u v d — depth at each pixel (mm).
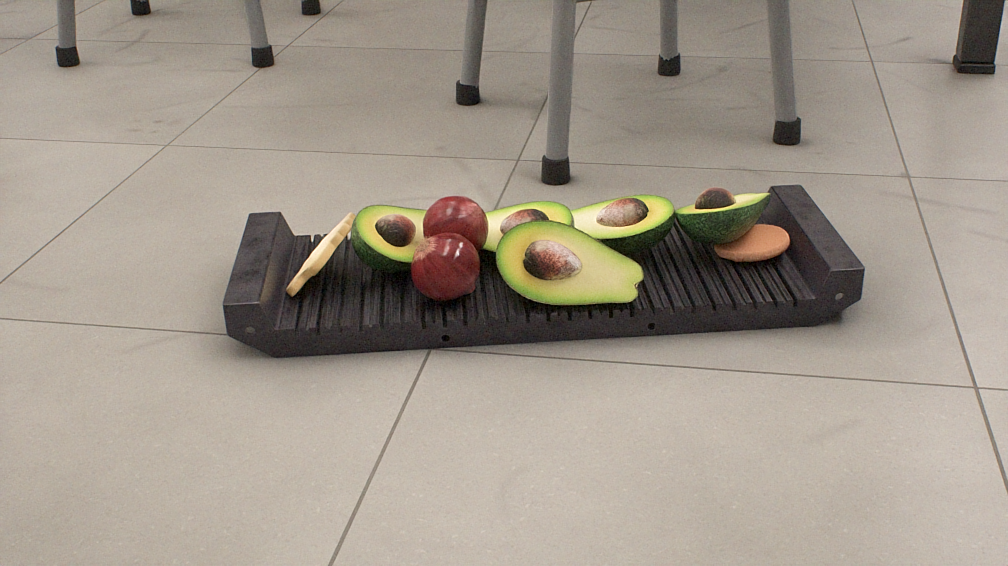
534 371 880
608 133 1329
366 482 763
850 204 1138
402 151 1295
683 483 754
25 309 988
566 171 1196
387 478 767
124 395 864
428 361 896
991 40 1467
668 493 745
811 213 1002
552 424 817
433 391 859
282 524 728
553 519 725
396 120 1386
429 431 813
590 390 855
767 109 1388
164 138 1351
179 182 1231
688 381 862
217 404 850
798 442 791
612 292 909
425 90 1484
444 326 907
